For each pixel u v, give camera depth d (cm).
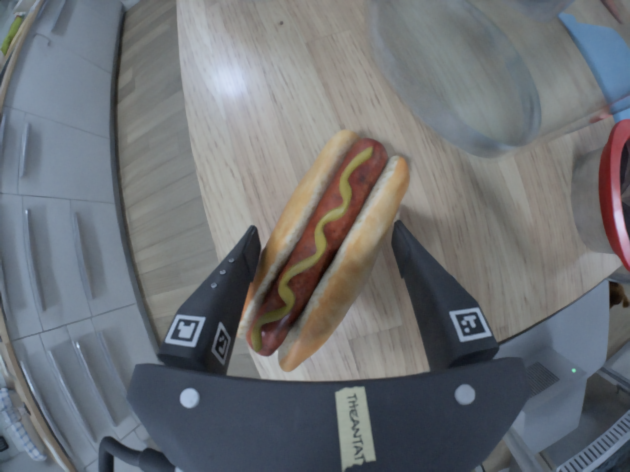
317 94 17.7
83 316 81.0
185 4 20.7
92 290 88.5
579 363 62.8
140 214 127.9
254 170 18.6
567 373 48.5
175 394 5.3
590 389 61.5
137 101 131.0
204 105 19.6
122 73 136.3
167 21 129.5
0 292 43.4
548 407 44.6
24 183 63.1
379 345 16.9
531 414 46.0
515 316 14.9
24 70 56.1
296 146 18.0
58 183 82.9
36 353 51.2
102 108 117.5
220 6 19.7
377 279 17.0
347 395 5.3
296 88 18.1
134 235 129.0
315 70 17.8
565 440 48.0
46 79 72.0
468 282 15.7
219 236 19.2
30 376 42.9
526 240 14.8
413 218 16.5
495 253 15.3
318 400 5.3
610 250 10.6
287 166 18.2
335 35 17.5
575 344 64.3
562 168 14.0
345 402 5.2
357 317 17.2
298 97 18.0
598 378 62.8
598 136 12.7
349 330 17.3
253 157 18.6
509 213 15.1
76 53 91.4
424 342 9.3
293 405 5.2
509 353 71.8
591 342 61.8
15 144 57.7
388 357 16.8
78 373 66.4
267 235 18.4
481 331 6.9
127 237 130.3
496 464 86.9
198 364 7.2
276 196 18.3
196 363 7.2
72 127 93.4
